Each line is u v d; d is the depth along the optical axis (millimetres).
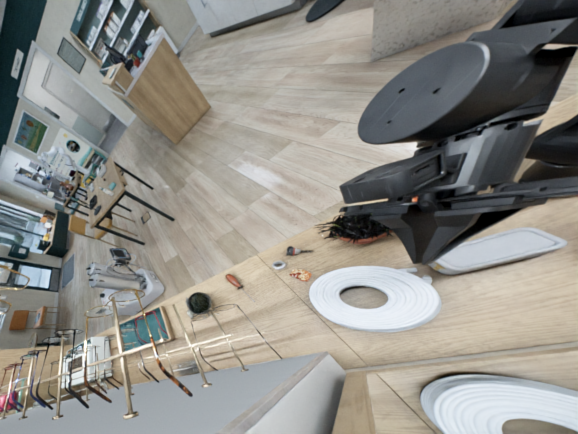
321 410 171
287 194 1311
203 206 1882
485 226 174
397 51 1106
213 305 641
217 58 2642
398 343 345
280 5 1837
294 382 177
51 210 6569
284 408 136
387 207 205
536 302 271
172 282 1851
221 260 1526
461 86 116
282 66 1724
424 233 201
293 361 329
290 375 205
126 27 3427
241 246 1437
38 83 5147
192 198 2046
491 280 300
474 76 112
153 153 3174
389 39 1075
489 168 149
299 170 1304
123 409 223
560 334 253
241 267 612
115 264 1694
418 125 135
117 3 3189
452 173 157
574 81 686
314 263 475
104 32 3420
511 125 139
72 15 3215
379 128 154
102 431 145
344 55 1337
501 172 148
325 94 1345
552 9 115
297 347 446
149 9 3184
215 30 2737
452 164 157
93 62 3732
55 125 4496
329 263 454
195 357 287
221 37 2757
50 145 4839
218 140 2044
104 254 3295
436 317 325
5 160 7197
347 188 173
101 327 2560
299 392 169
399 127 144
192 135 2463
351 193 174
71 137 4750
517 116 135
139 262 2398
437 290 333
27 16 3139
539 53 116
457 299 316
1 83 3739
